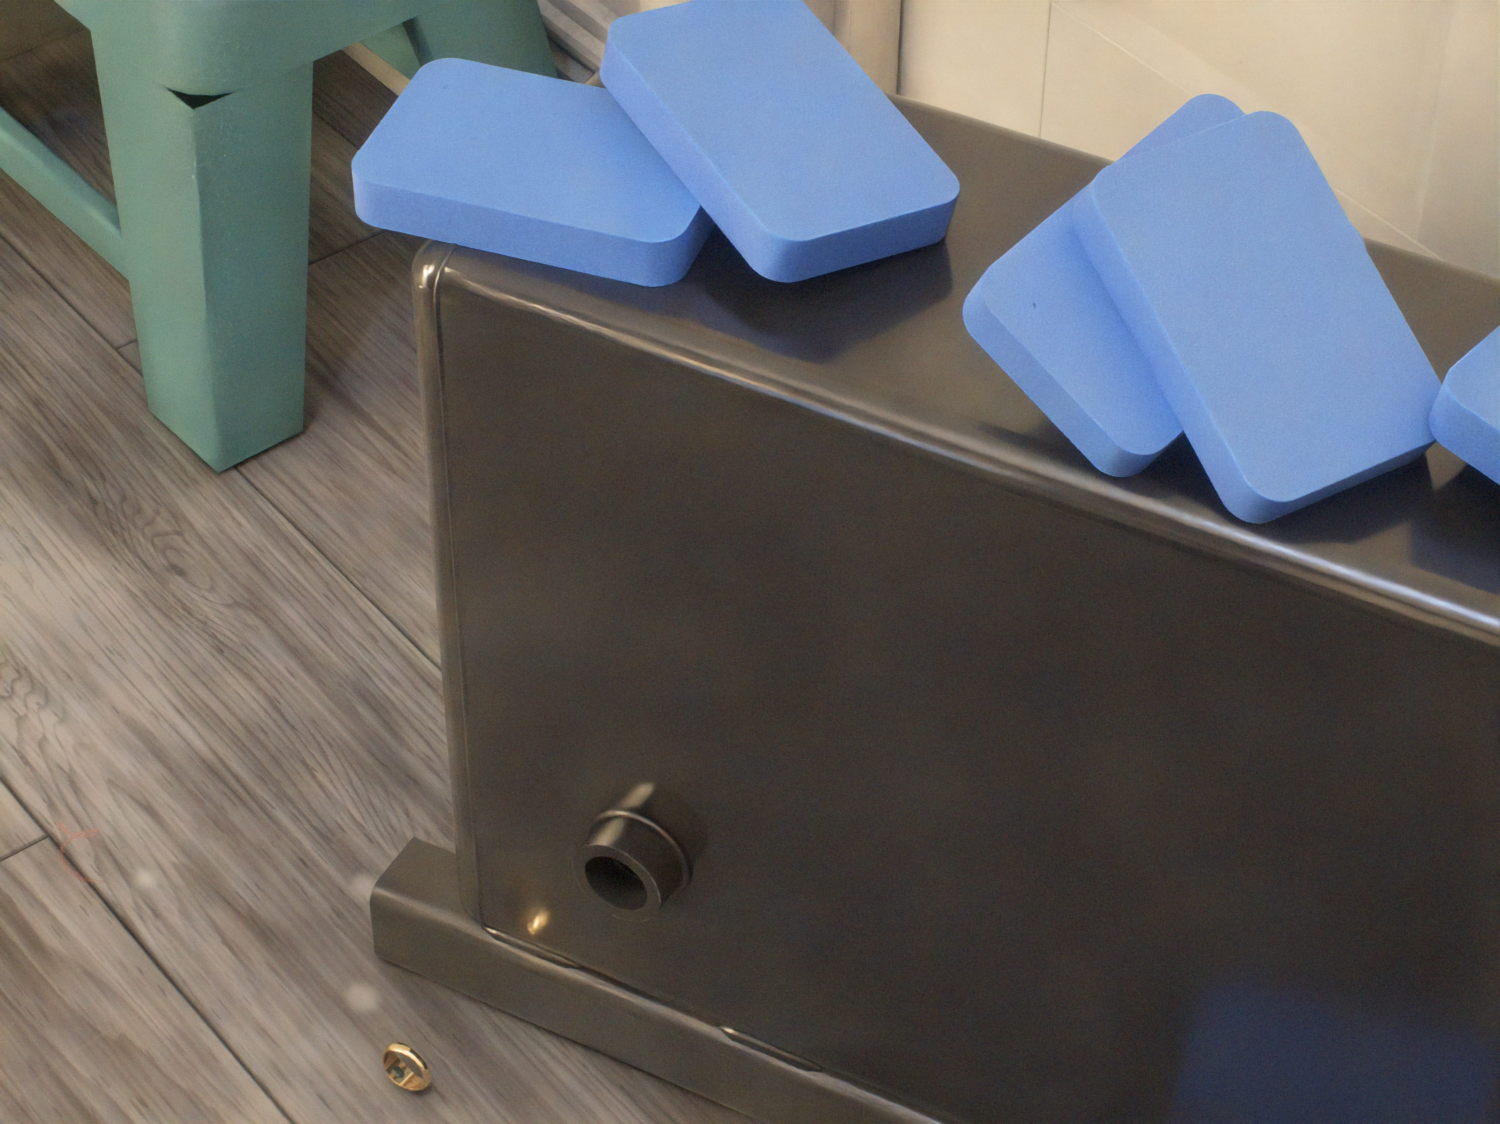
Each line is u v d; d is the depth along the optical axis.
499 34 1.631
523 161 1.138
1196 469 1.050
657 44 1.143
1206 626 1.054
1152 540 1.043
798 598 1.140
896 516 1.092
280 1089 1.362
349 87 1.881
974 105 1.603
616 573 1.178
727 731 1.202
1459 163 1.348
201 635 1.557
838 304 1.111
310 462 1.646
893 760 1.167
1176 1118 1.213
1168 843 1.125
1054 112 1.554
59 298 1.741
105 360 1.704
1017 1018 1.222
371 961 1.412
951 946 1.215
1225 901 1.129
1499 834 1.048
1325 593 1.023
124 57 1.567
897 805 1.181
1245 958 1.141
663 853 1.254
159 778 1.490
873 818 1.192
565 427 1.144
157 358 1.644
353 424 1.667
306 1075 1.368
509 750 1.273
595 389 1.125
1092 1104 1.232
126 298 1.741
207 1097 1.359
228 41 1.531
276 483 1.635
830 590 1.129
